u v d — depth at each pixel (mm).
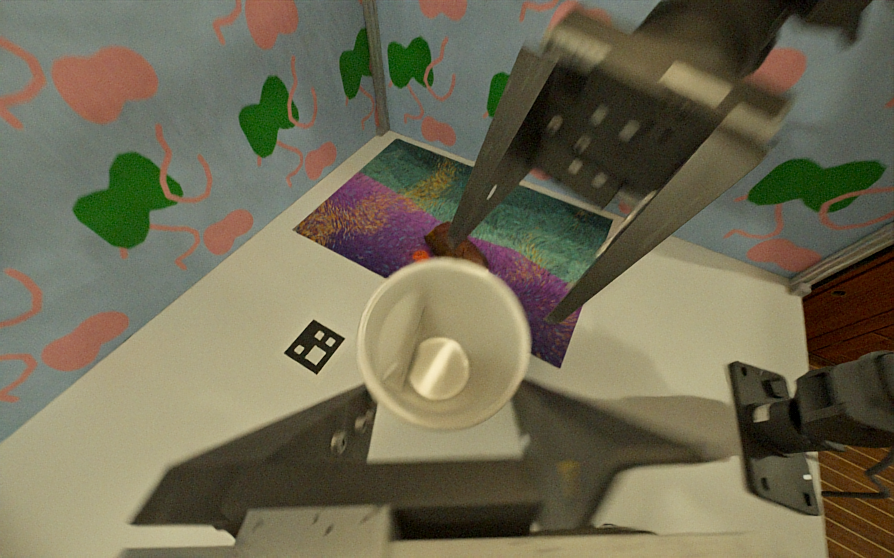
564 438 80
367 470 52
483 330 182
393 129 802
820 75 387
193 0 376
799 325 528
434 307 196
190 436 410
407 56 639
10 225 327
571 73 148
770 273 587
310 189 677
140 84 367
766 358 494
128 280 446
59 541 349
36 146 319
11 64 285
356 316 513
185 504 54
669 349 497
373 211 644
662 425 435
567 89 155
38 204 338
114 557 343
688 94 113
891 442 312
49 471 385
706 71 121
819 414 332
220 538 355
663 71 123
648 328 517
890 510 1097
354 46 615
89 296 414
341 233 608
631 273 578
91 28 317
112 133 364
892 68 357
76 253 383
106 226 397
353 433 115
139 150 393
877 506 1103
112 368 455
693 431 431
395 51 644
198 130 441
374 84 706
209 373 456
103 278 419
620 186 160
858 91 381
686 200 119
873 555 1028
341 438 95
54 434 407
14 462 389
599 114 137
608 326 516
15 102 296
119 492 375
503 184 178
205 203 494
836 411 316
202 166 466
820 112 410
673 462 56
